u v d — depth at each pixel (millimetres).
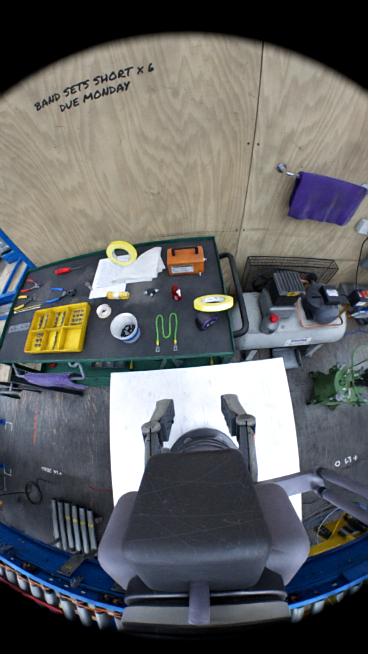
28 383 862
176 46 144
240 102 293
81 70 164
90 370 949
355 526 507
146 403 538
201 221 745
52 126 294
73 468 1164
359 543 363
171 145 435
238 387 535
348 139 312
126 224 733
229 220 738
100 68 174
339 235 739
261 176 531
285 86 220
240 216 715
